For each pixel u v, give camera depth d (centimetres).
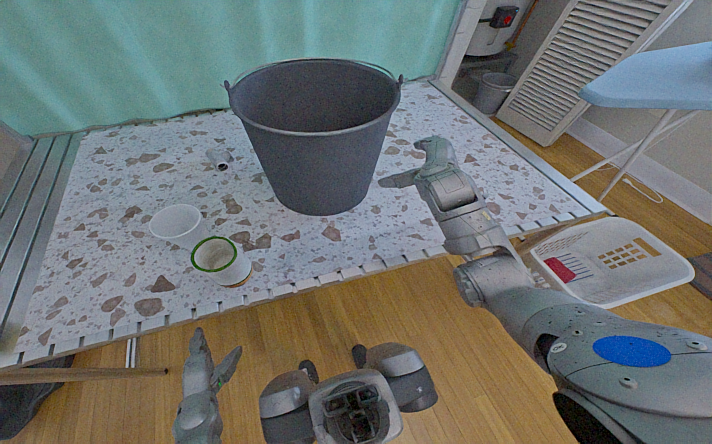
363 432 30.8
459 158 73.3
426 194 32.0
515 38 191.4
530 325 19.5
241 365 109.0
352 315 120.6
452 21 86.0
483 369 107.1
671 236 143.9
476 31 180.7
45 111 76.4
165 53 73.2
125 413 99.8
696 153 145.3
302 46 79.3
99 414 99.7
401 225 59.8
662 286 99.7
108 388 104.7
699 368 11.0
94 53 68.7
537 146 191.1
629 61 80.5
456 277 32.2
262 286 51.5
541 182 67.4
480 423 96.7
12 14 58.6
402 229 59.2
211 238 47.1
